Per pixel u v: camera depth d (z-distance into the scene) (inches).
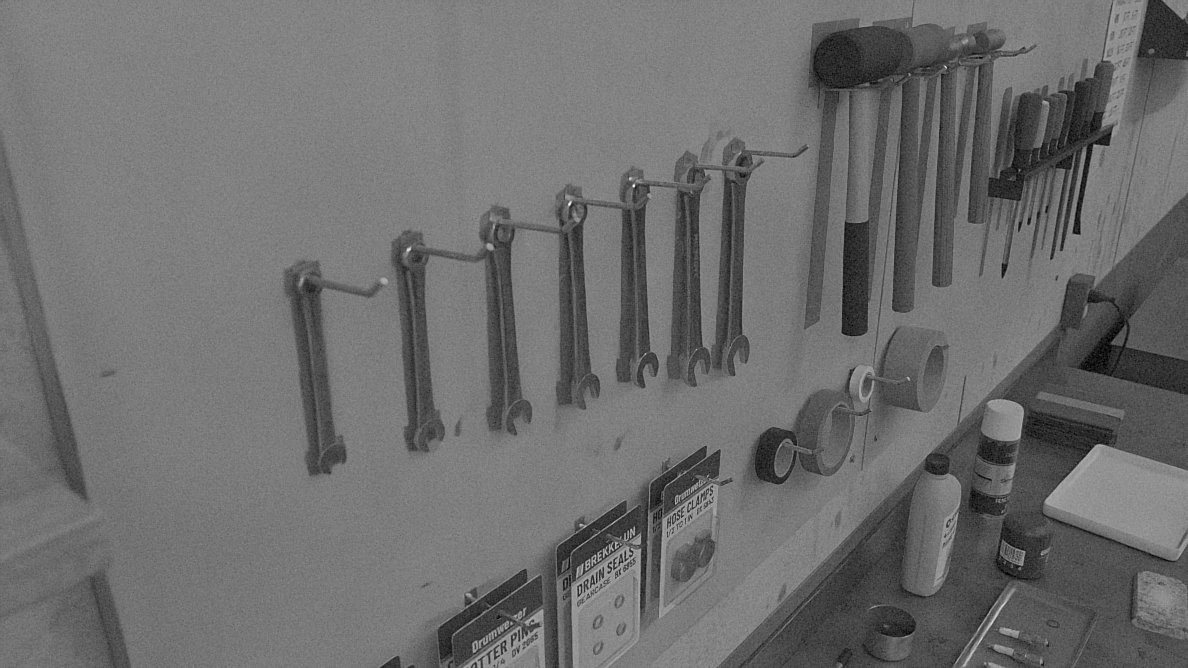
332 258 21.90
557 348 29.20
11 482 11.59
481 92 24.28
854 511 56.89
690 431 36.89
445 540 27.25
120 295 18.24
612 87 28.30
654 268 32.30
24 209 16.54
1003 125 58.55
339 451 22.99
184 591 20.89
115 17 16.96
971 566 60.53
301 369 21.94
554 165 27.11
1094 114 70.77
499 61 24.51
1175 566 60.23
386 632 26.24
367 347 23.34
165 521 20.13
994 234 62.52
